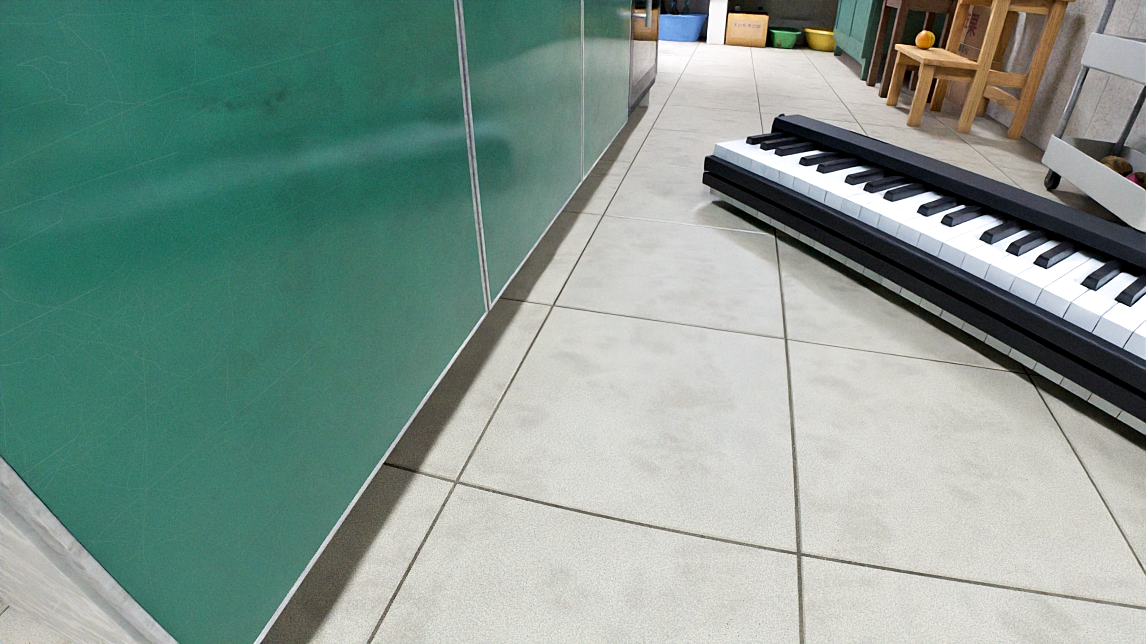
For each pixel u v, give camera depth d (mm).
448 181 489
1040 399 607
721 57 2859
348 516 491
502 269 656
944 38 1899
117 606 225
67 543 194
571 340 724
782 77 2383
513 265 691
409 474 535
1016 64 1719
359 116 350
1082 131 1343
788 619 405
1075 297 578
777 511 493
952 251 689
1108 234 642
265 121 273
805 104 1918
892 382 642
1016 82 1549
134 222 211
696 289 829
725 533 476
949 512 481
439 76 442
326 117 319
